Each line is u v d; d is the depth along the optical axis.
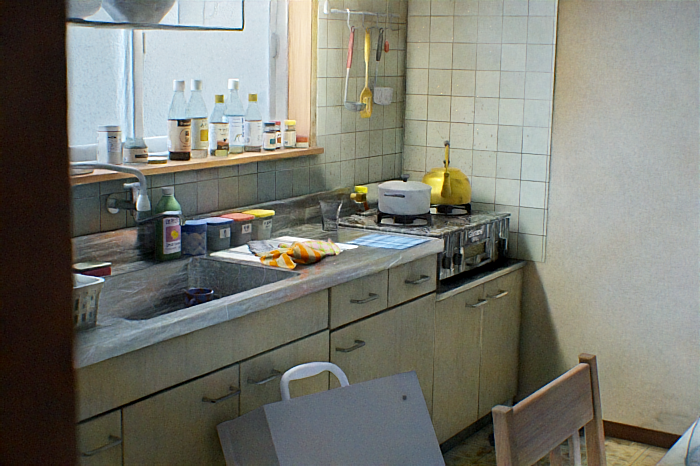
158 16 2.646
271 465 2.368
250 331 2.608
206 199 3.251
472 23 4.030
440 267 3.435
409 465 2.541
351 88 3.888
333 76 3.778
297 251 2.973
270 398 2.706
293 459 2.367
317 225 3.653
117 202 2.885
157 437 2.351
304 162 3.680
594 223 3.887
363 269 3.004
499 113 4.020
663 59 3.681
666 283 3.777
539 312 4.047
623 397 3.915
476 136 4.082
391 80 4.128
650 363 3.845
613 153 3.816
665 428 3.847
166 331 2.315
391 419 2.560
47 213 0.337
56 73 0.334
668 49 3.668
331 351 2.934
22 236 0.329
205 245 3.108
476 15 4.017
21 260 0.330
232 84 3.352
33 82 0.327
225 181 3.321
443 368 3.548
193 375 2.438
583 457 3.754
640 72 3.728
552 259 3.991
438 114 4.155
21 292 0.331
